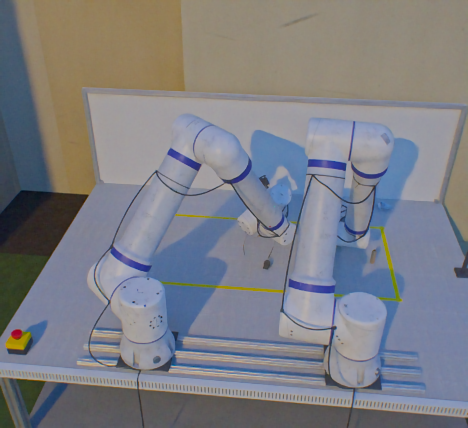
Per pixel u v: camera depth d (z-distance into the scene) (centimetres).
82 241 255.5
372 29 257.0
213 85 281.8
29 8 350.4
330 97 278.1
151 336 182.7
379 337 175.0
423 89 270.3
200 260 244.0
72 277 233.5
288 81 276.0
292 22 259.5
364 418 231.0
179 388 188.3
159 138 282.7
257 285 230.0
